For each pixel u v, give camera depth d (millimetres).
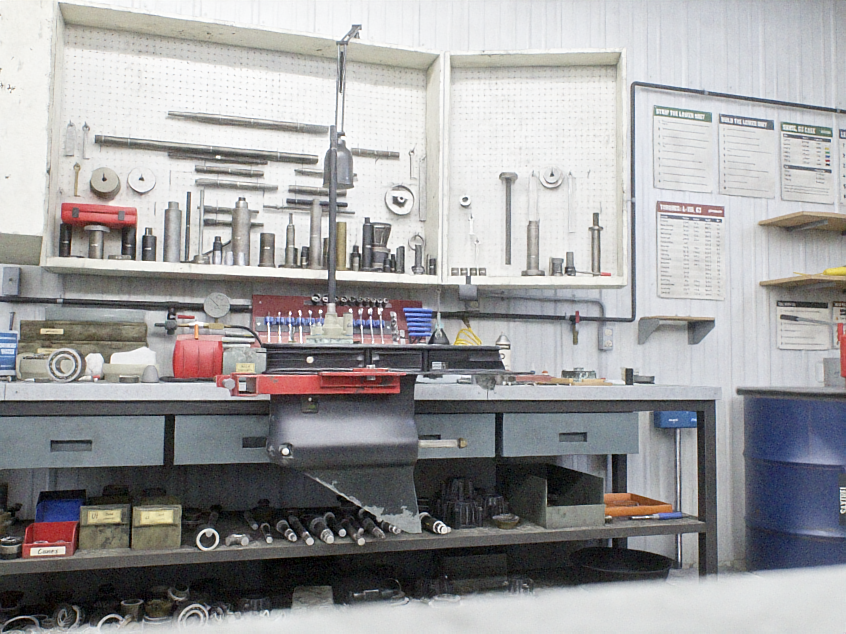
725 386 3817
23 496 2874
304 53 3236
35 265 2711
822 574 245
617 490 3500
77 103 2973
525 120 3333
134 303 2980
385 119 3336
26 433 2260
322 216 3230
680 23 3867
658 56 3814
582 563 3258
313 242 3074
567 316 3526
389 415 2215
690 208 3807
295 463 2120
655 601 215
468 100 3358
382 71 3345
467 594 2914
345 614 200
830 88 4126
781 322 3928
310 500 3185
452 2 3506
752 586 231
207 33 3052
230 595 2956
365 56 3259
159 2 3123
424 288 3345
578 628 192
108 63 3015
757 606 211
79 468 2936
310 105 3243
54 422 2283
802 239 4002
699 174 3835
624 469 3515
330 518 2753
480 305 3456
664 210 3762
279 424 2131
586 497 2960
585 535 2767
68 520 2579
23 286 2917
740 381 3845
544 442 2746
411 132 3368
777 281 3787
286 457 2110
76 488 2927
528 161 3320
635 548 3614
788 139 4010
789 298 3964
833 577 242
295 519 2742
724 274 3843
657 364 3711
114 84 3017
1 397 2223
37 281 2930
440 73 3224
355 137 3292
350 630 188
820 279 3625
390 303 3257
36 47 2094
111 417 2330
